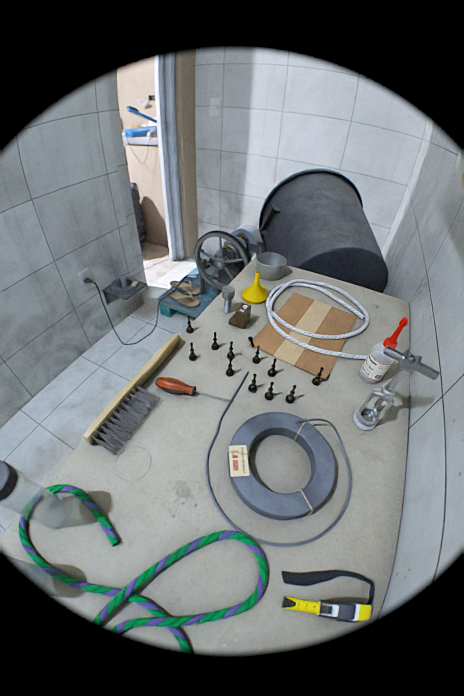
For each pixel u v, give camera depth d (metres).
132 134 1.979
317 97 1.419
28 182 0.949
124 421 0.436
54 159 1.003
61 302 1.335
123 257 1.624
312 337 0.608
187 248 2.429
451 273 0.503
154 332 1.764
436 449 0.346
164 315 1.887
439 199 0.729
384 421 0.466
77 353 1.559
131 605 0.270
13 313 1.113
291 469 0.402
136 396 0.450
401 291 0.891
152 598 0.278
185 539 0.329
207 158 1.981
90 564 0.297
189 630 0.256
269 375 0.525
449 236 0.569
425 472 0.349
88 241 1.348
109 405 0.428
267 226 1.379
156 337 1.732
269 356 0.565
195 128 1.858
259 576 0.296
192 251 2.509
